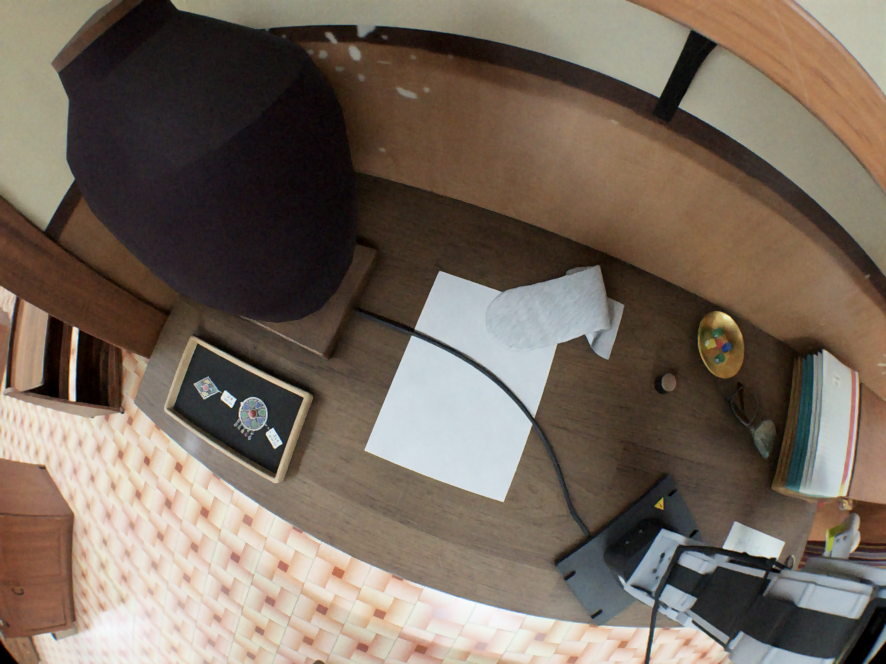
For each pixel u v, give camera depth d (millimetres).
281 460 369
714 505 344
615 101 261
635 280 457
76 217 255
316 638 914
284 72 141
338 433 398
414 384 416
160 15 103
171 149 123
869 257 185
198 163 130
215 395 407
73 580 782
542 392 410
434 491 375
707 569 192
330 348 417
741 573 143
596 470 376
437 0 229
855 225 179
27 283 195
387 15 256
